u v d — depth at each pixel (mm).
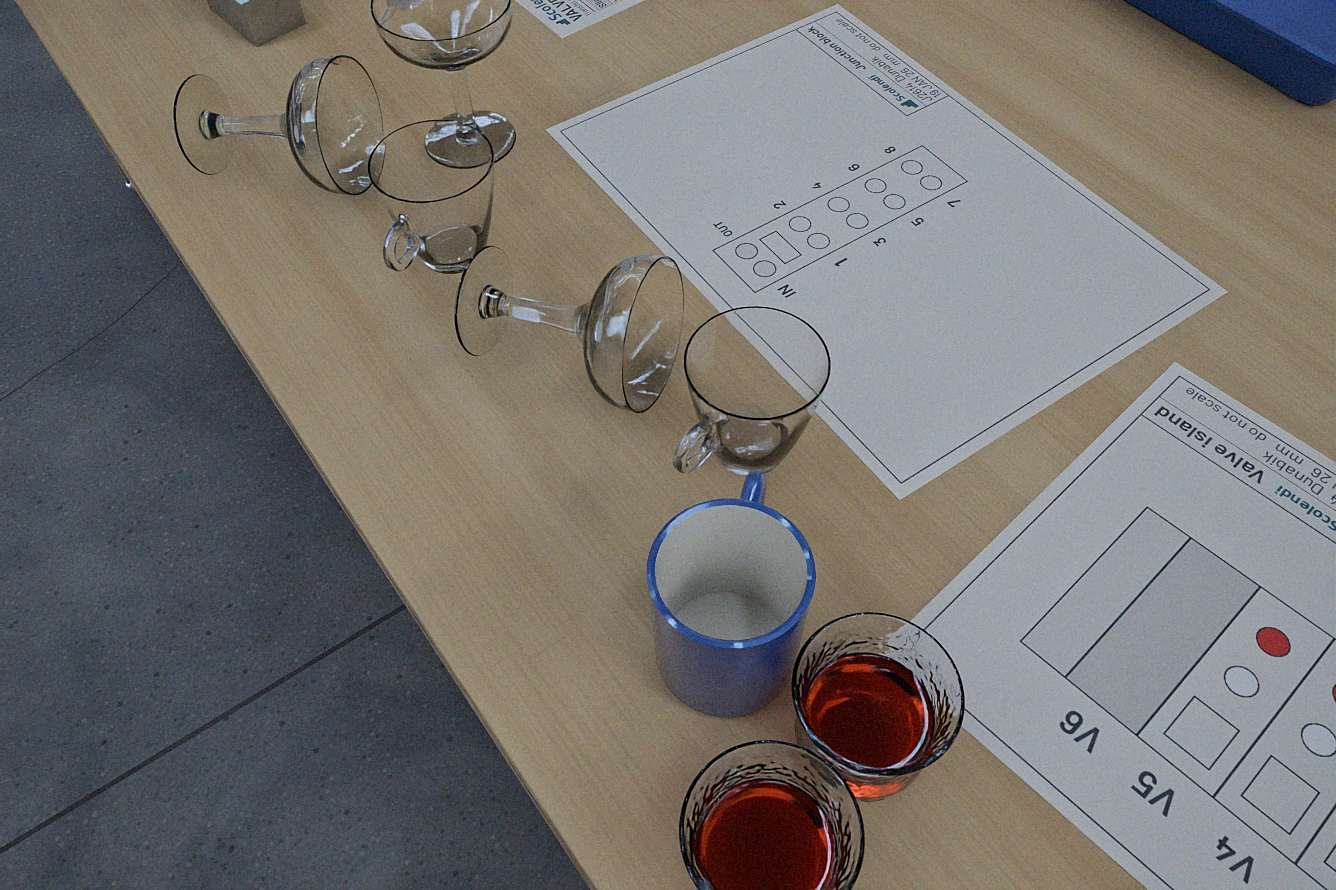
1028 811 523
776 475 640
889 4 921
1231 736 543
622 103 846
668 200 780
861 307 717
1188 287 723
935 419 661
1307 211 765
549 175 799
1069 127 823
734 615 580
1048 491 630
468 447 655
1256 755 537
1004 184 785
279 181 799
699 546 542
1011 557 604
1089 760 537
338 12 925
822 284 729
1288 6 907
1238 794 526
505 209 778
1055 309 713
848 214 769
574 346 701
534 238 760
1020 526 616
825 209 772
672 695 560
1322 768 533
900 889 503
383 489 637
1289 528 613
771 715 553
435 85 864
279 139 827
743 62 875
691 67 872
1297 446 646
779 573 544
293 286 736
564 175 798
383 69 877
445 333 709
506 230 765
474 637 581
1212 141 811
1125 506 623
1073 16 907
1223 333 700
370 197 787
